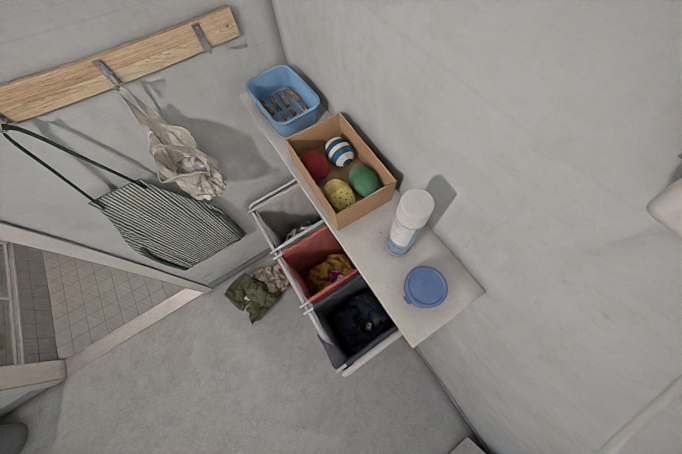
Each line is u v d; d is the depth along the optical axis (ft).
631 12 0.660
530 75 0.897
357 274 4.220
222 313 6.146
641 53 0.678
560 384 1.724
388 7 1.275
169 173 2.722
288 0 2.151
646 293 0.970
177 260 4.458
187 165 3.043
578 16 0.734
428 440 4.995
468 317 2.388
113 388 5.657
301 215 5.716
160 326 6.105
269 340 5.851
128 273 6.670
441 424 5.080
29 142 2.312
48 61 2.010
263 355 5.733
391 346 5.668
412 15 1.179
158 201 3.289
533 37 0.838
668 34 0.635
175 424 5.326
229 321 6.064
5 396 5.117
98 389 5.670
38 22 1.859
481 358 2.652
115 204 2.994
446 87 1.223
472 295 1.872
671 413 1.173
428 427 5.071
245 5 2.374
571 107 0.848
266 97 2.793
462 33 1.023
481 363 2.727
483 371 2.803
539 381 1.926
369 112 1.968
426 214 1.383
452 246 1.956
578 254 1.100
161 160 2.812
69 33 1.958
